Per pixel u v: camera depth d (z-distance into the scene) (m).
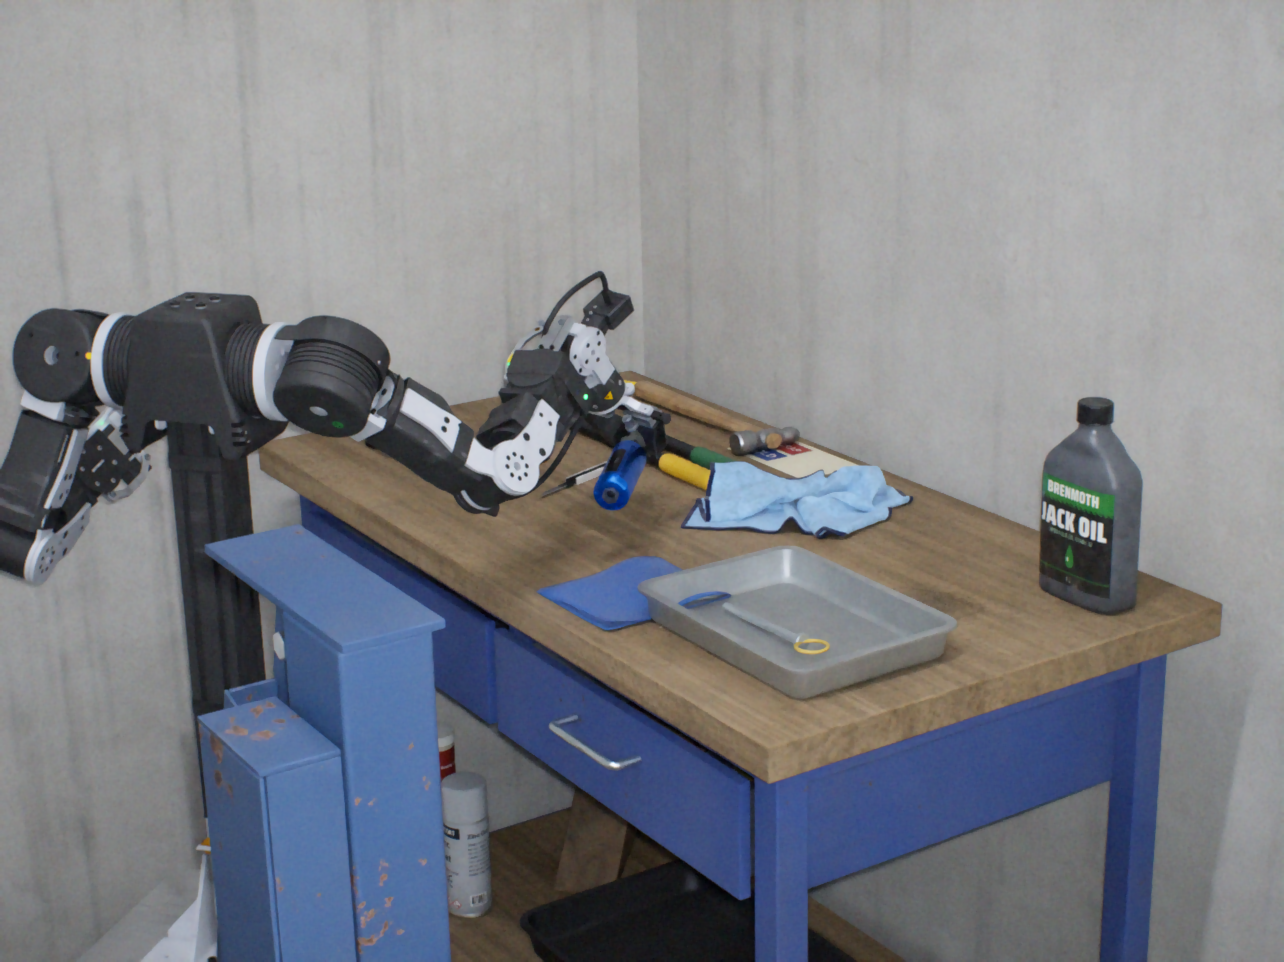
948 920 2.999
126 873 3.121
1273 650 2.389
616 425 2.606
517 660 2.500
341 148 3.017
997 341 2.682
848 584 2.343
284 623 1.251
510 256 3.214
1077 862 2.741
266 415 2.221
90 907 3.103
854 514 2.639
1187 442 2.440
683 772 2.227
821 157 2.912
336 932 1.230
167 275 2.923
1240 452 2.375
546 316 3.276
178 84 2.862
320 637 1.208
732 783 2.150
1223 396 2.380
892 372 2.871
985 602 2.361
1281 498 2.337
